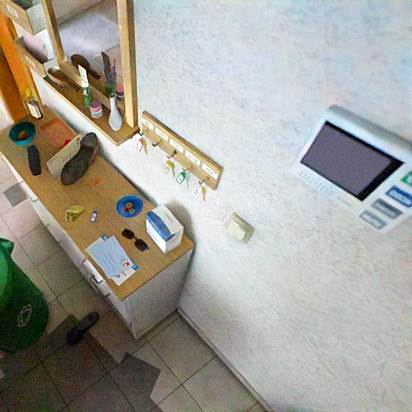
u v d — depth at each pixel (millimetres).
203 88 636
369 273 570
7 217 2432
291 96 491
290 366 1079
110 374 1790
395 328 597
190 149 775
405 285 524
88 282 2073
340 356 800
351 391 856
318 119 477
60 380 1818
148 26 659
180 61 643
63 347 1903
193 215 1002
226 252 969
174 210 1098
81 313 1983
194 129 738
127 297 1071
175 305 1793
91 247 1137
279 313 924
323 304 732
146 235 1126
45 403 1774
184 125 760
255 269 888
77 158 1245
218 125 664
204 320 1587
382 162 417
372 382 755
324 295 710
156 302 1418
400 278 524
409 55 348
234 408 1620
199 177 817
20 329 1634
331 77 427
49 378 1833
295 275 753
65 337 1908
